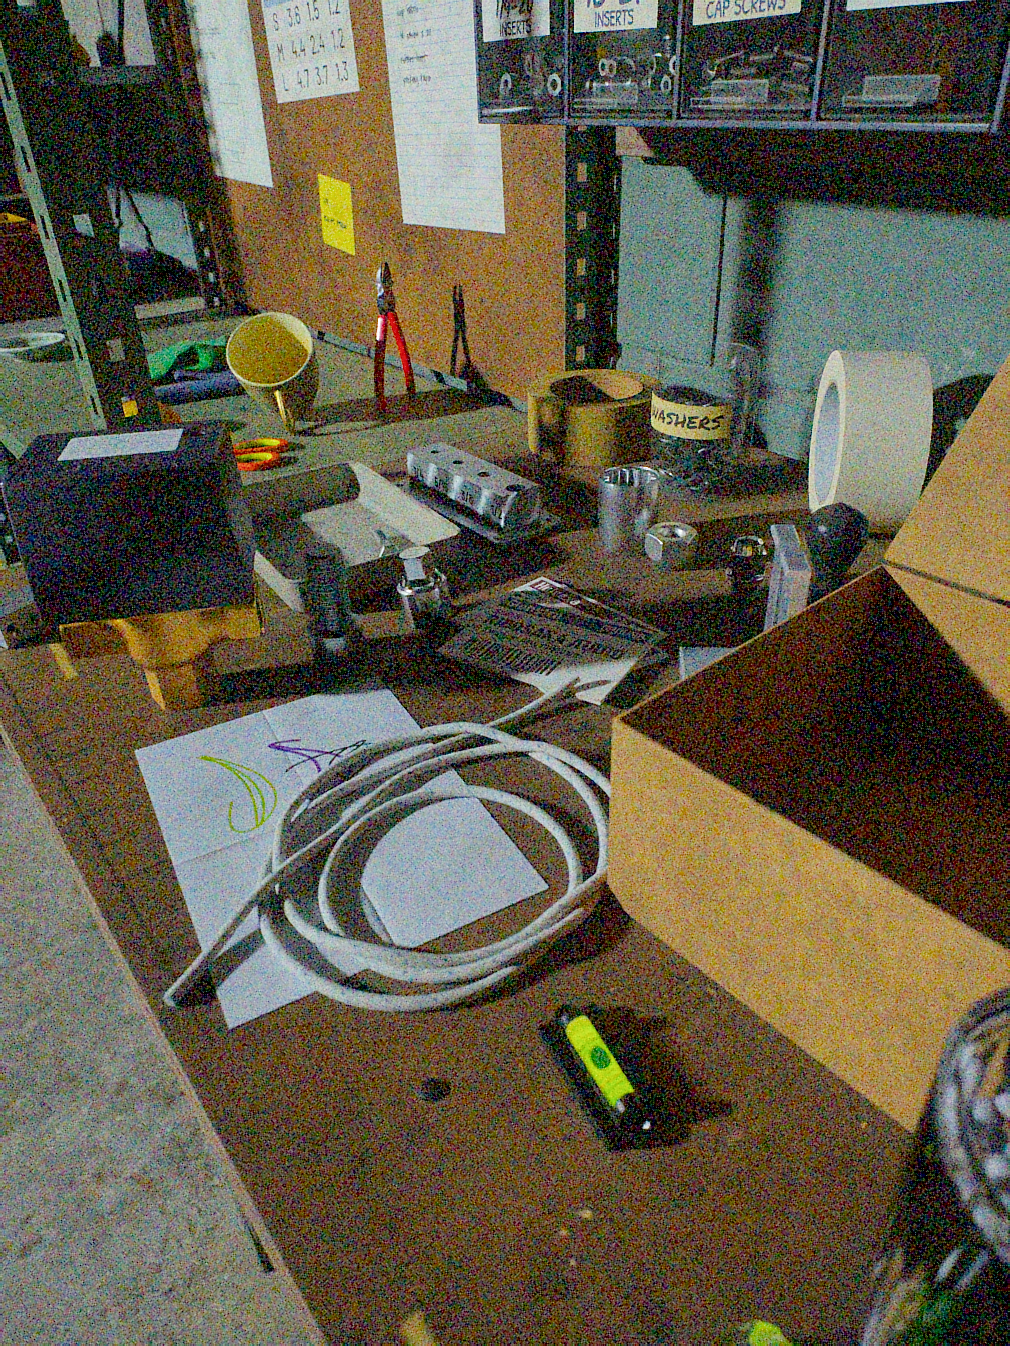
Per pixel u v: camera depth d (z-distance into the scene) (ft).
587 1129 0.910
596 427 2.387
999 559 1.215
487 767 1.393
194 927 1.146
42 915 4.931
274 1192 0.868
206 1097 0.952
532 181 2.811
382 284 3.175
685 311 2.599
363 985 1.064
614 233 2.706
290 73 3.677
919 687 1.333
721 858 0.957
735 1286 0.789
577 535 2.083
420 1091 0.946
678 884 1.032
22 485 1.257
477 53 2.099
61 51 1.763
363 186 3.552
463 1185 0.868
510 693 1.558
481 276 3.172
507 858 1.227
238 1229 3.542
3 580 1.985
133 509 1.298
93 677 1.644
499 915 1.146
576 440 2.417
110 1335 3.254
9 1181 3.728
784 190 2.228
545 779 1.365
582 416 2.377
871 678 1.390
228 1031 1.018
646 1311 0.775
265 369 3.284
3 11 1.686
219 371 3.824
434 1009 1.027
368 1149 0.900
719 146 2.230
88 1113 3.965
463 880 1.196
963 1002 0.782
